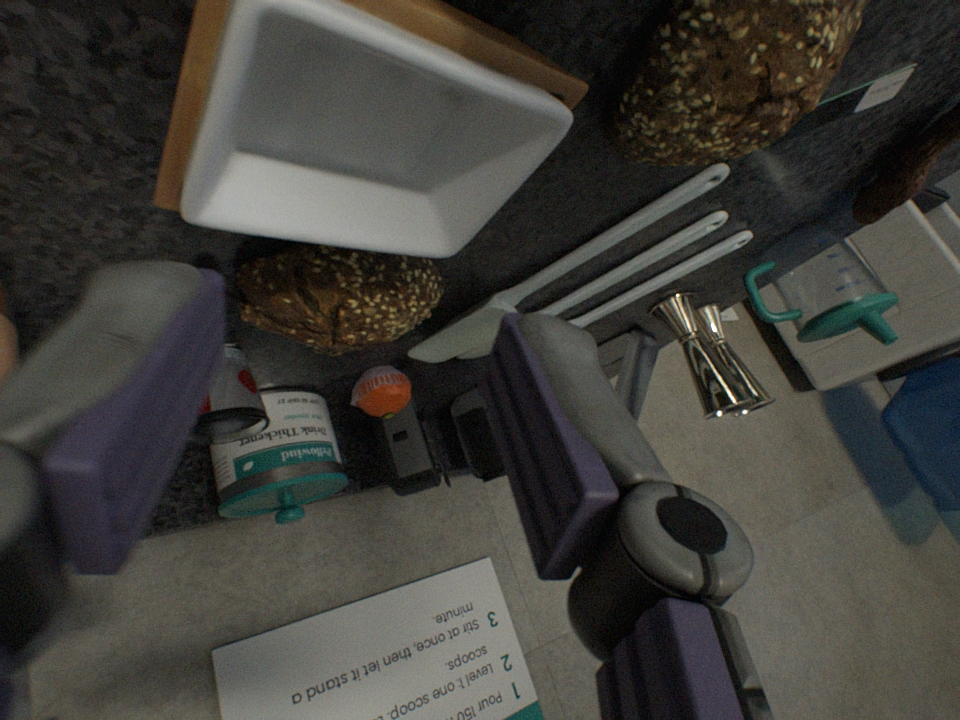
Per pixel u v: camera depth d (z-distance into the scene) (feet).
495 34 0.583
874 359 3.480
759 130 0.779
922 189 1.549
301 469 1.374
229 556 1.658
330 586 1.760
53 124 0.593
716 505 0.167
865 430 4.222
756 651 2.546
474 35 0.518
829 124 1.078
